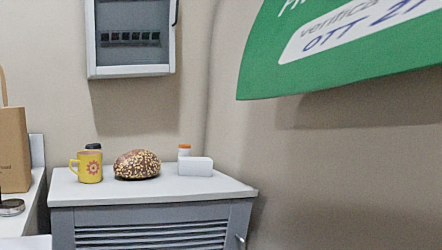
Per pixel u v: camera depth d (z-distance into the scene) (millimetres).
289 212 609
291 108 597
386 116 508
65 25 870
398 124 501
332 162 543
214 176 780
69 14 859
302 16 468
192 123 959
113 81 922
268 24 510
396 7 404
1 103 950
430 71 494
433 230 496
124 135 977
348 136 530
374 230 525
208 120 937
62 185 777
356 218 534
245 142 730
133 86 925
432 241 499
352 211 535
